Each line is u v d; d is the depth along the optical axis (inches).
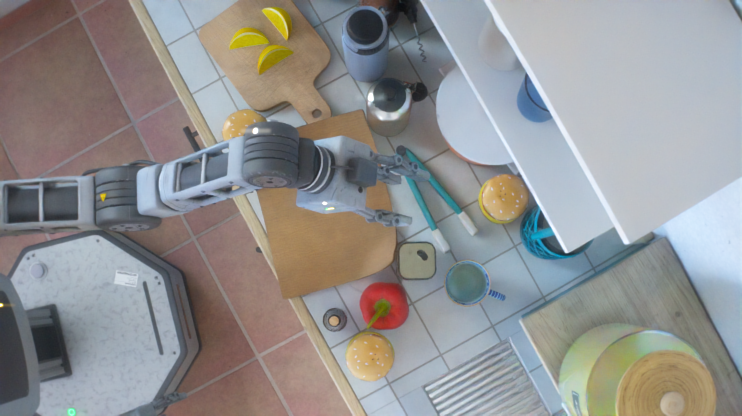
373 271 61.71
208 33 63.12
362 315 62.11
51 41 100.14
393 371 61.77
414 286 62.25
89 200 53.44
